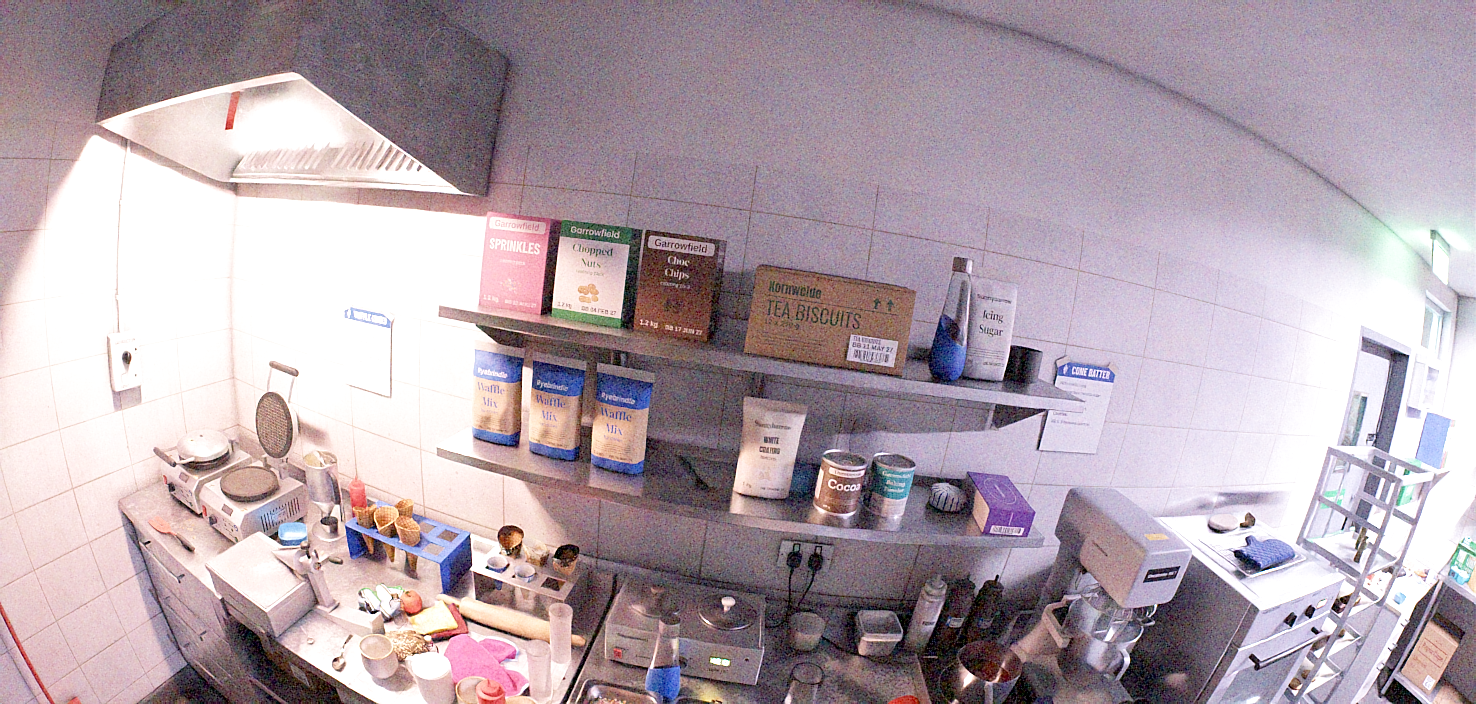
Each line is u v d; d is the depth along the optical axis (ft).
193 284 4.066
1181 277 3.969
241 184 4.572
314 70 2.047
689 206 4.247
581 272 3.664
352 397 4.690
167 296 3.655
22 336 1.504
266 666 3.051
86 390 2.417
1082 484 4.252
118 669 1.911
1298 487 4.023
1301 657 2.189
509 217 3.662
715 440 4.436
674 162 4.218
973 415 4.262
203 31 1.913
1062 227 4.035
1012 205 4.054
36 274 1.680
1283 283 3.829
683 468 4.126
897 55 3.993
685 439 4.453
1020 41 3.883
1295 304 3.830
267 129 4.381
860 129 4.086
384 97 2.703
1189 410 4.089
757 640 3.607
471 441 3.850
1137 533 2.962
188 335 4.035
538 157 4.289
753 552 4.527
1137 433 4.160
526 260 3.687
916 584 4.463
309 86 4.290
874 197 4.137
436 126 3.349
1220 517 3.720
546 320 3.560
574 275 3.671
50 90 1.426
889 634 3.953
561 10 4.136
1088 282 4.064
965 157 4.044
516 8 4.157
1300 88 2.412
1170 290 3.994
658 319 3.668
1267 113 3.137
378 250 4.491
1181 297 3.989
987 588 4.019
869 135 4.086
